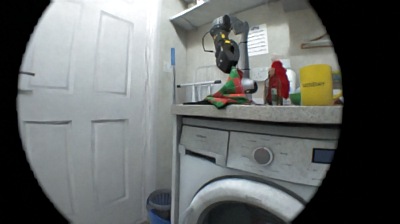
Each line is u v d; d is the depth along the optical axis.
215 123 0.477
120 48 0.918
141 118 1.036
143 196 1.002
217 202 0.408
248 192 0.346
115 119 0.896
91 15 0.767
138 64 1.019
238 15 1.006
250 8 0.939
